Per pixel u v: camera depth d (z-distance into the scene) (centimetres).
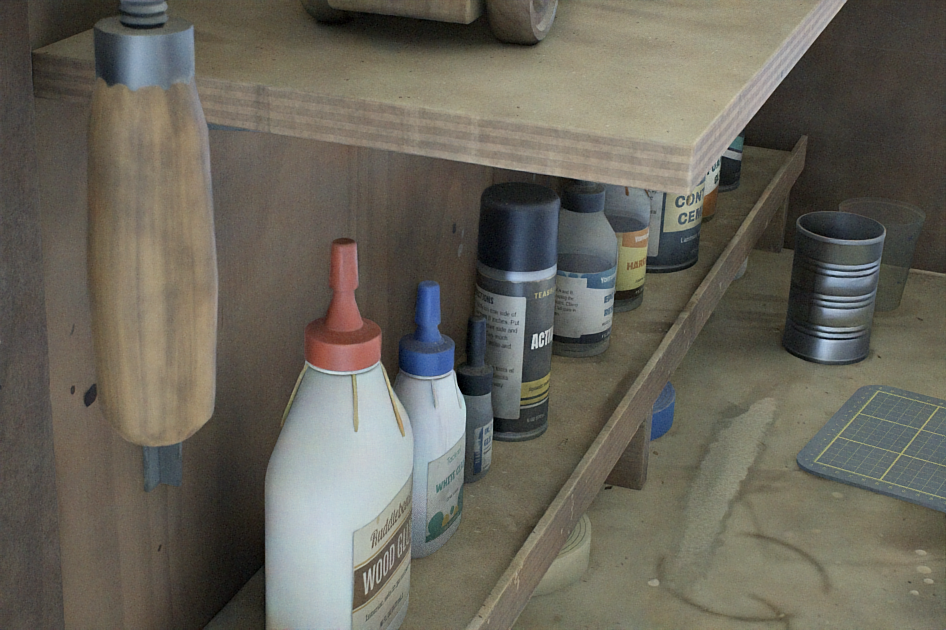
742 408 134.3
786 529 116.8
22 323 61.6
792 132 168.0
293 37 65.9
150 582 78.7
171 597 81.0
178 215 37.7
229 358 82.6
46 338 63.3
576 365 116.4
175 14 68.7
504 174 119.6
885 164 166.0
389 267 101.2
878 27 161.6
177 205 37.6
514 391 103.9
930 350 146.9
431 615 86.8
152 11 36.6
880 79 163.2
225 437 83.7
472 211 114.3
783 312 153.5
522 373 103.6
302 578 78.3
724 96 60.5
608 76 62.4
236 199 80.4
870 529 117.3
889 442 129.1
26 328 62.0
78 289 68.3
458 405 91.6
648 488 121.5
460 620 86.5
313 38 65.9
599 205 114.7
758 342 146.9
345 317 77.5
